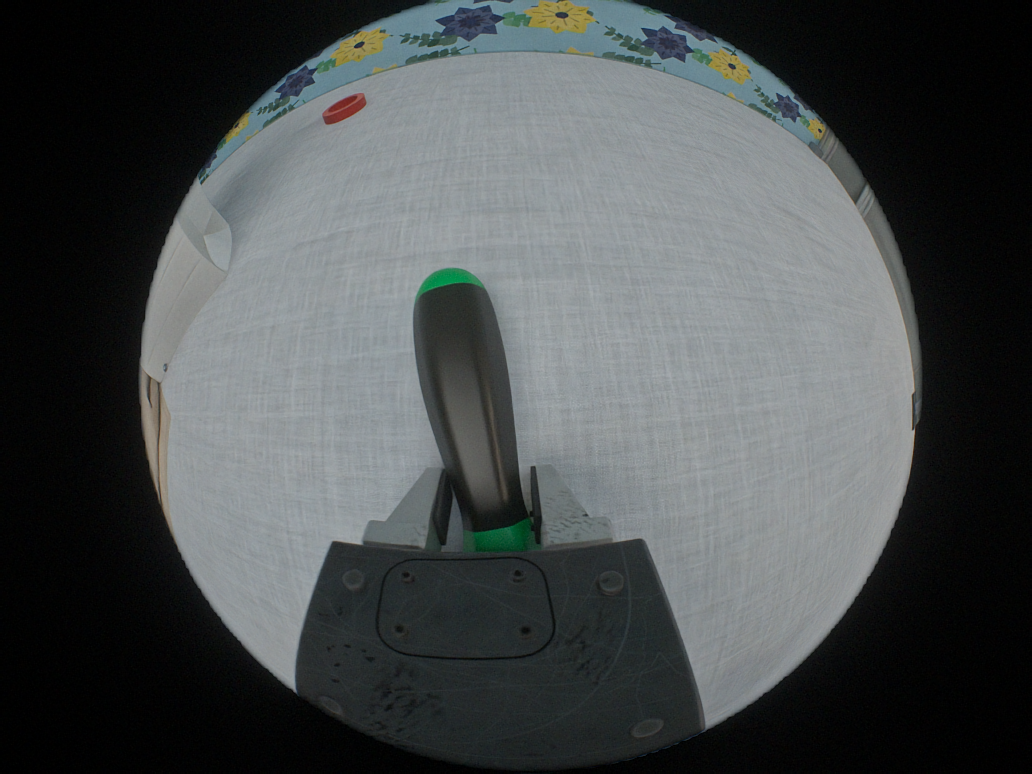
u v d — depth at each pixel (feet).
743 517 0.462
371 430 0.474
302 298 0.526
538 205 0.597
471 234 0.571
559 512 0.337
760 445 0.497
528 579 0.223
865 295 0.652
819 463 0.491
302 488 0.440
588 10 0.553
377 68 0.809
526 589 0.214
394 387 0.493
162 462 0.377
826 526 0.453
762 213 0.660
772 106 0.856
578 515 0.331
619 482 0.474
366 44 0.581
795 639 0.362
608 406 0.502
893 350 0.616
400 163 0.626
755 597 0.418
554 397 0.502
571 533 0.296
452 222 0.578
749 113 0.937
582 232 0.584
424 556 0.240
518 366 0.511
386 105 0.723
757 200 0.675
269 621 0.344
